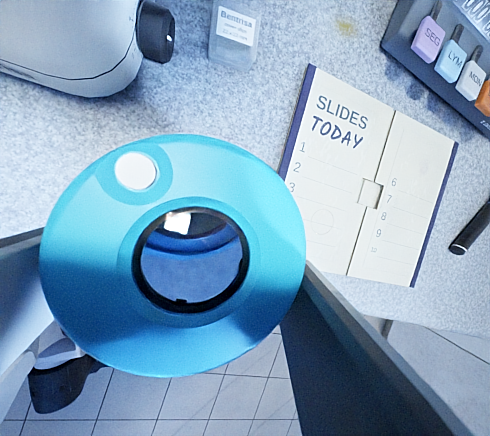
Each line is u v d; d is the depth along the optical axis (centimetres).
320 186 18.4
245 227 5.2
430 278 25.0
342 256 20.1
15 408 93.2
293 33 16.9
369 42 18.9
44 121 13.1
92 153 14.0
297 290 5.8
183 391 114.6
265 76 16.7
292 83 17.4
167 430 114.7
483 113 19.5
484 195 26.0
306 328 5.1
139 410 109.0
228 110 16.2
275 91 17.0
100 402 103.1
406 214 21.7
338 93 17.9
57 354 65.3
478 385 96.3
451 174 23.9
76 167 13.9
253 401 128.3
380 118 19.4
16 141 12.9
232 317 5.3
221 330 5.2
